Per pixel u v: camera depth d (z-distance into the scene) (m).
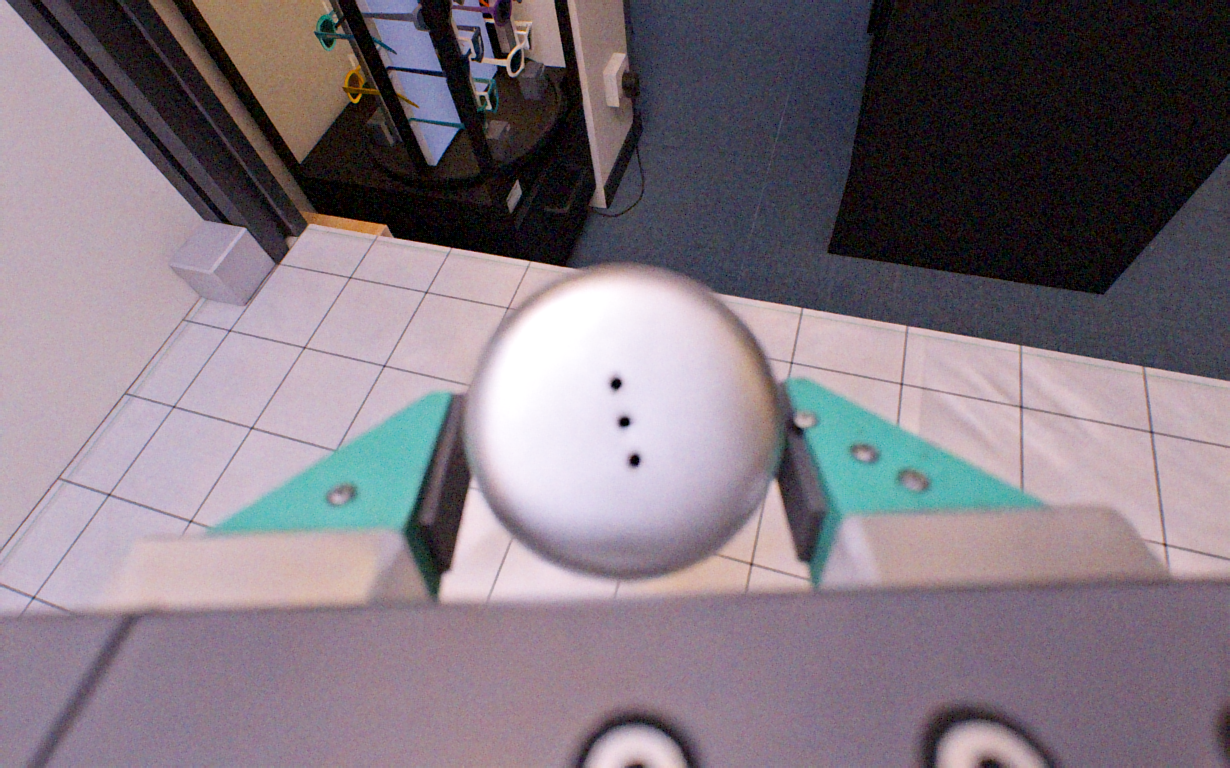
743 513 0.070
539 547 0.069
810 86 1.751
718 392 0.069
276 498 0.076
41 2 0.298
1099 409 0.320
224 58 0.978
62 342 0.351
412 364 0.380
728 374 0.070
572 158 1.326
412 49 0.987
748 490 0.069
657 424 0.069
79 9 0.292
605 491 0.069
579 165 1.290
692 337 0.070
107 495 0.355
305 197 1.230
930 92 1.055
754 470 0.070
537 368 0.069
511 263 0.415
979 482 0.073
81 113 0.337
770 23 1.927
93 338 0.366
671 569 0.070
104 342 0.373
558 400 0.069
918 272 1.381
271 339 0.402
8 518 0.343
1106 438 0.312
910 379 0.340
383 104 1.093
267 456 0.357
